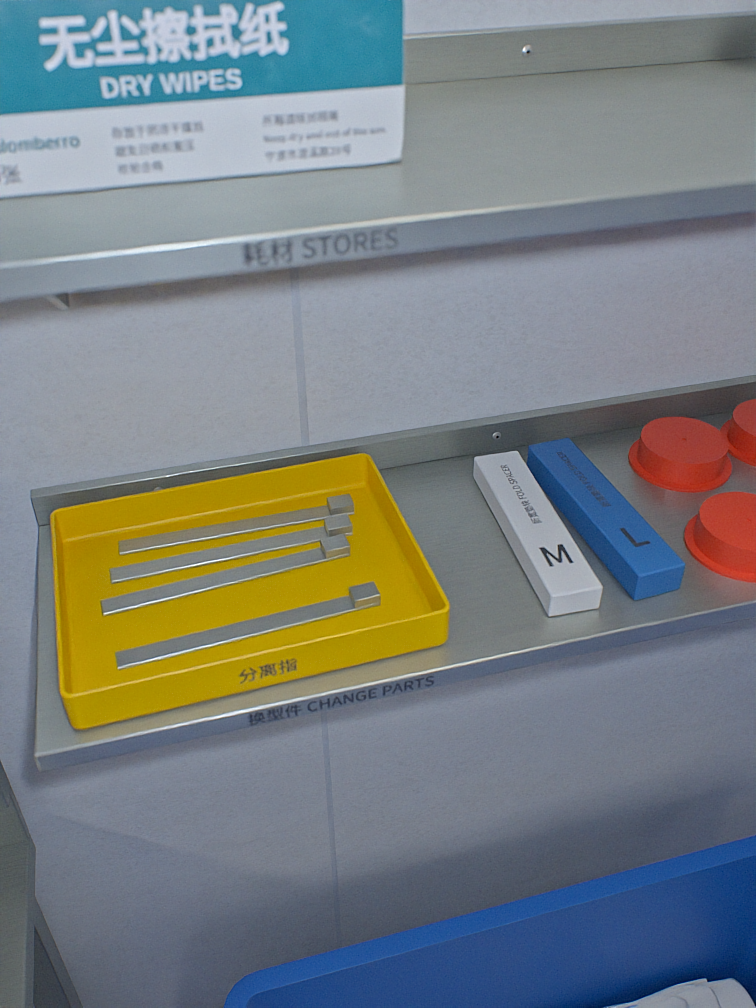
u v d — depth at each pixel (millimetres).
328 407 797
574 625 677
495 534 760
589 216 471
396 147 507
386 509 760
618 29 660
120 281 427
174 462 788
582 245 771
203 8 444
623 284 804
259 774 1059
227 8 447
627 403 864
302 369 768
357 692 636
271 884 1194
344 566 725
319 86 478
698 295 831
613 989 1271
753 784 1375
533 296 787
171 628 673
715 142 536
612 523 729
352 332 761
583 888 1113
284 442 806
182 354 733
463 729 1110
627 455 847
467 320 783
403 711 1061
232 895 1185
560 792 1248
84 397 732
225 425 781
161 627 674
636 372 864
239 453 800
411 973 1088
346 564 727
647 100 608
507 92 626
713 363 882
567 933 1135
